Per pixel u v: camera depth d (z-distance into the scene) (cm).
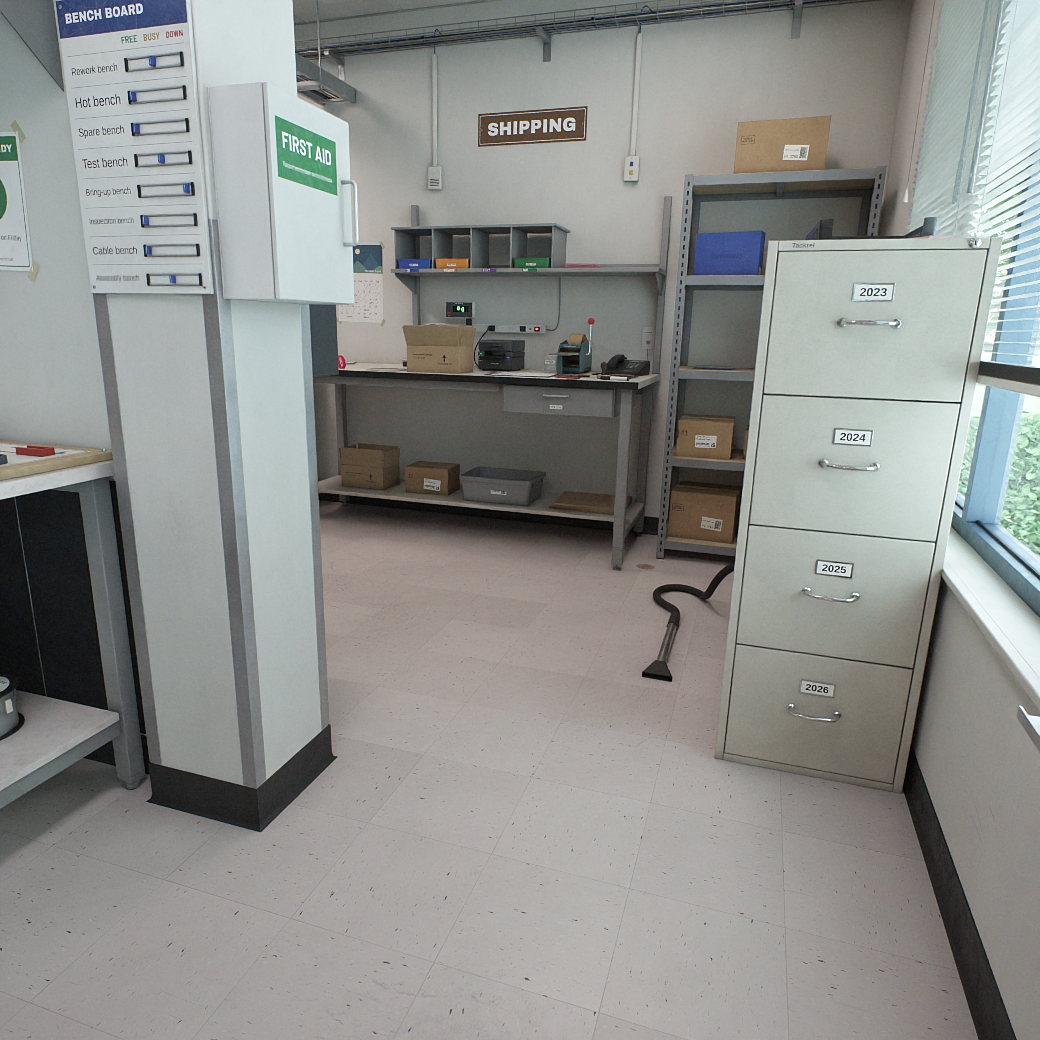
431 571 348.6
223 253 137.6
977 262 154.2
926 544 170.3
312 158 141.1
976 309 156.3
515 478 422.5
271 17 144.8
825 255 162.8
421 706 224.2
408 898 148.7
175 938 137.9
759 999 127.8
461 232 400.8
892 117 337.8
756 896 151.2
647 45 362.4
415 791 183.1
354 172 425.5
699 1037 120.7
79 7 131.8
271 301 149.7
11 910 143.6
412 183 416.3
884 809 179.9
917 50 297.0
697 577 348.1
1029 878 111.9
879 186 306.6
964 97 203.0
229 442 145.6
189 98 129.2
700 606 311.2
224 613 156.7
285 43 149.5
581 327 405.6
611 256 391.6
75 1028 119.9
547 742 206.1
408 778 188.3
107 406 153.1
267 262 135.1
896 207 307.6
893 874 158.2
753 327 377.8
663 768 194.9
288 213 135.9
